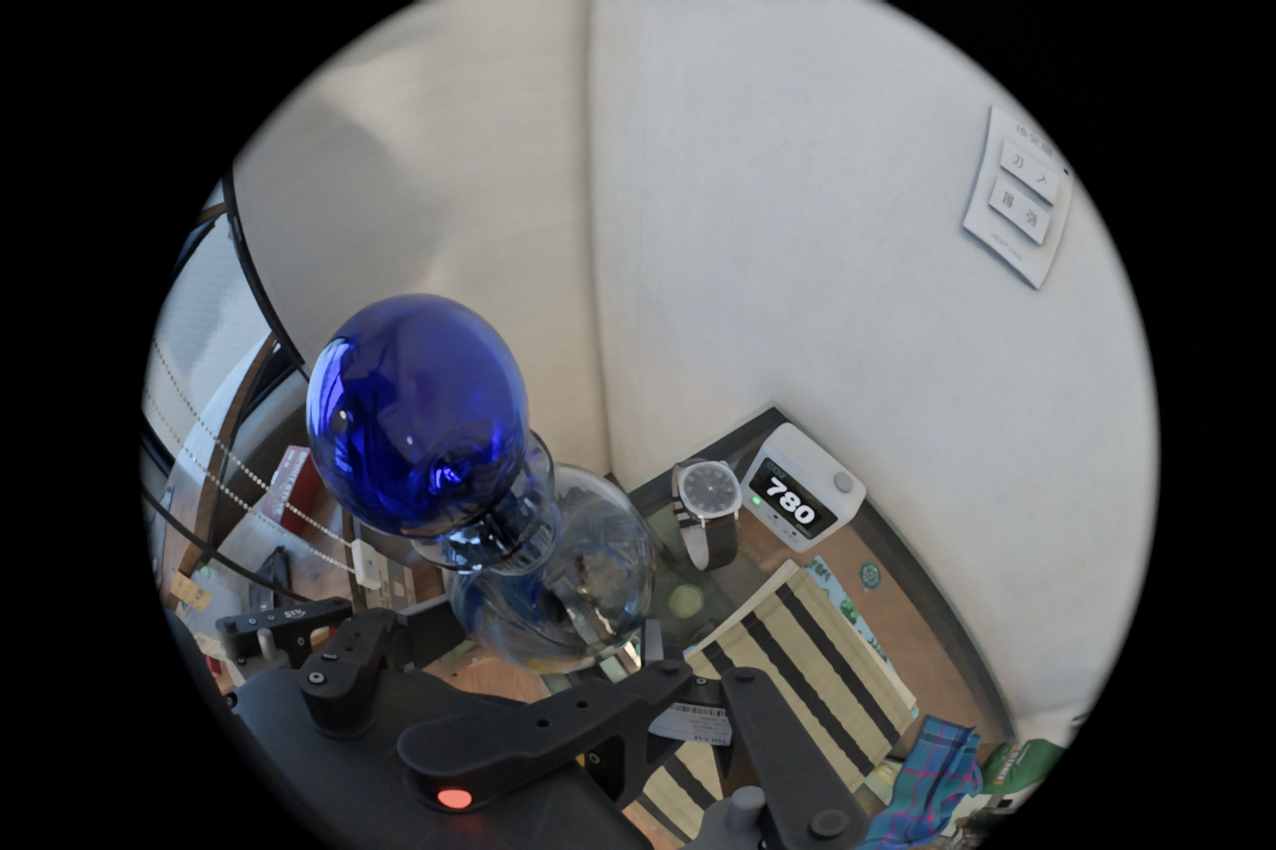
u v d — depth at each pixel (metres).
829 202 0.172
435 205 0.298
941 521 0.210
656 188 0.314
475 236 0.384
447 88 0.142
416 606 0.083
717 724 0.054
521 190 0.366
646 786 0.133
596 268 0.558
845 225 0.174
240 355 0.204
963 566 0.193
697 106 0.185
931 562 0.231
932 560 0.230
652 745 0.054
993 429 0.139
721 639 0.199
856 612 0.208
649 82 0.190
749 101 0.147
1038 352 0.082
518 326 0.575
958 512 0.190
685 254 0.349
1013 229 0.055
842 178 0.147
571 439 0.959
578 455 1.043
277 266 0.154
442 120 0.188
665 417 0.627
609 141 0.311
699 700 0.058
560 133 0.311
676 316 0.436
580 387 0.820
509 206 0.378
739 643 0.197
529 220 0.419
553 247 0.488
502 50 0.124
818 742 0.145
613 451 1.087
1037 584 0.105
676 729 0.057
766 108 0.143
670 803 0.123
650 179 0.310
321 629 0.191
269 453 0.295
